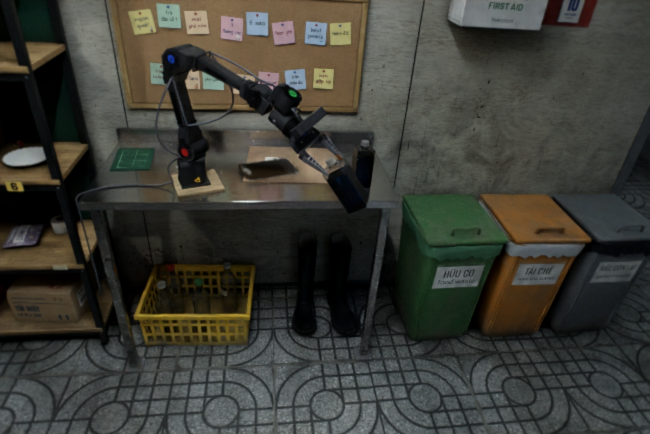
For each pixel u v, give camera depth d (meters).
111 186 1.459
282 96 1.179
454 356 1.981
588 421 1.747
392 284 2.361
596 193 2.203
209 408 1.694
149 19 1.545
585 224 1.878
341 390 1.799
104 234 1.470
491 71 1.804
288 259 2.198
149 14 1.537
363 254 2.237
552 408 1.788
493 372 1.920
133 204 1.400
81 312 1.899
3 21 1.481
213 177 1.541
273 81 1.711
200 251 2.111
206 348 1.931
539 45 1.769
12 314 1.887
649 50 1.833
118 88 1.670
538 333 2.129
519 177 2.098
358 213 2.100
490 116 1.911
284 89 1.183
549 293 1.954
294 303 2.196
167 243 2.066
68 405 1.664
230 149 1.763
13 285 1.811
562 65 1.825
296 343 1.987
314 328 2.034
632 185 3.542
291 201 1.463
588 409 1.793
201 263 2.150
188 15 1.553
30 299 1.799
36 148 1.618
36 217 1.885
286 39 1.632
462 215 1.871
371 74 1.754
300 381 1.822
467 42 1.730
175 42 1.596
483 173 2.062
